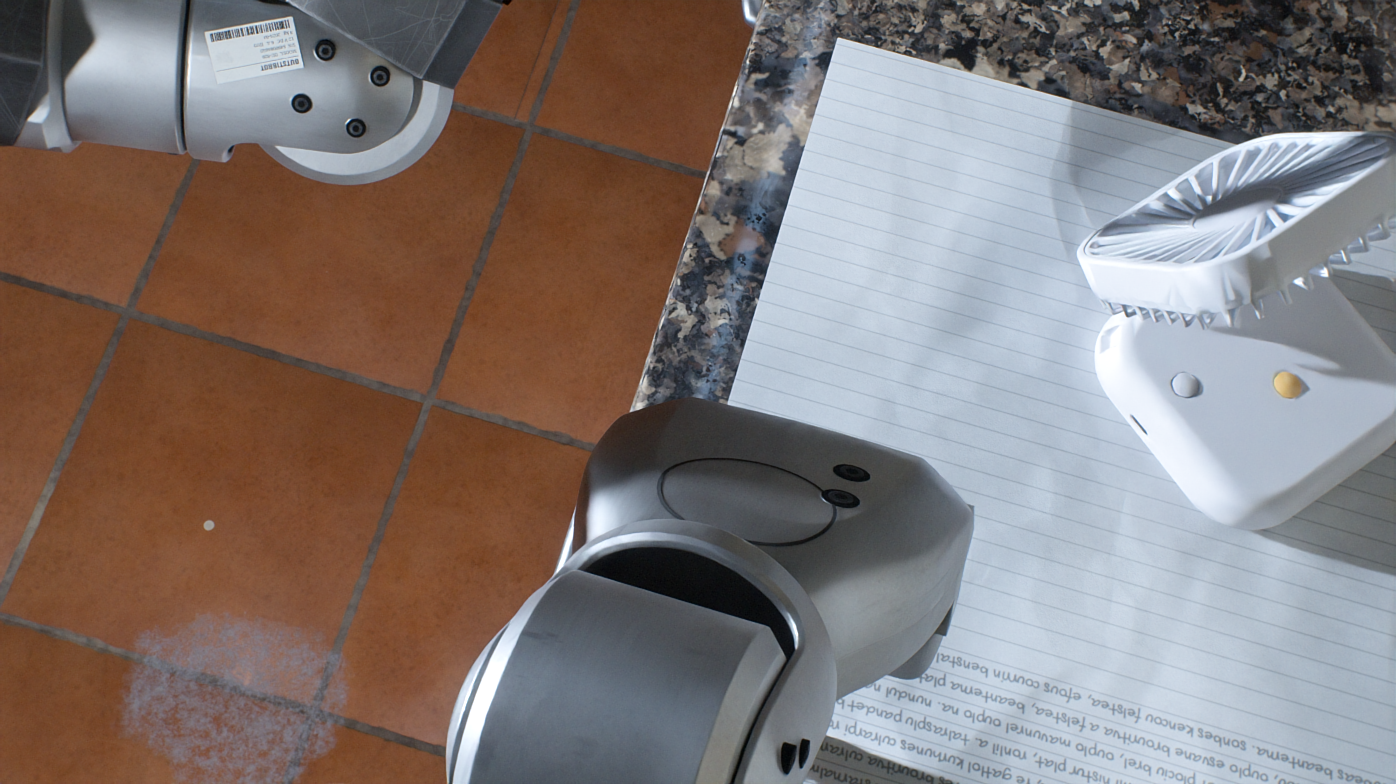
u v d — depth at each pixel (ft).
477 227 5.138
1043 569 1.835
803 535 1.043
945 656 1.798
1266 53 2.075
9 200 5.127
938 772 1.755
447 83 1.357
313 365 4.971
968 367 1.916
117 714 4.593
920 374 1.911
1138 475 1.876
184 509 4.801
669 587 1.015
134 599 4.706
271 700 4.623
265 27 1.293
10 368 4.936
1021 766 1.759
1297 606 1.828
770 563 0.967
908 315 1.936
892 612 1.061
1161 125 2.033
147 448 4.862
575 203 5.176
